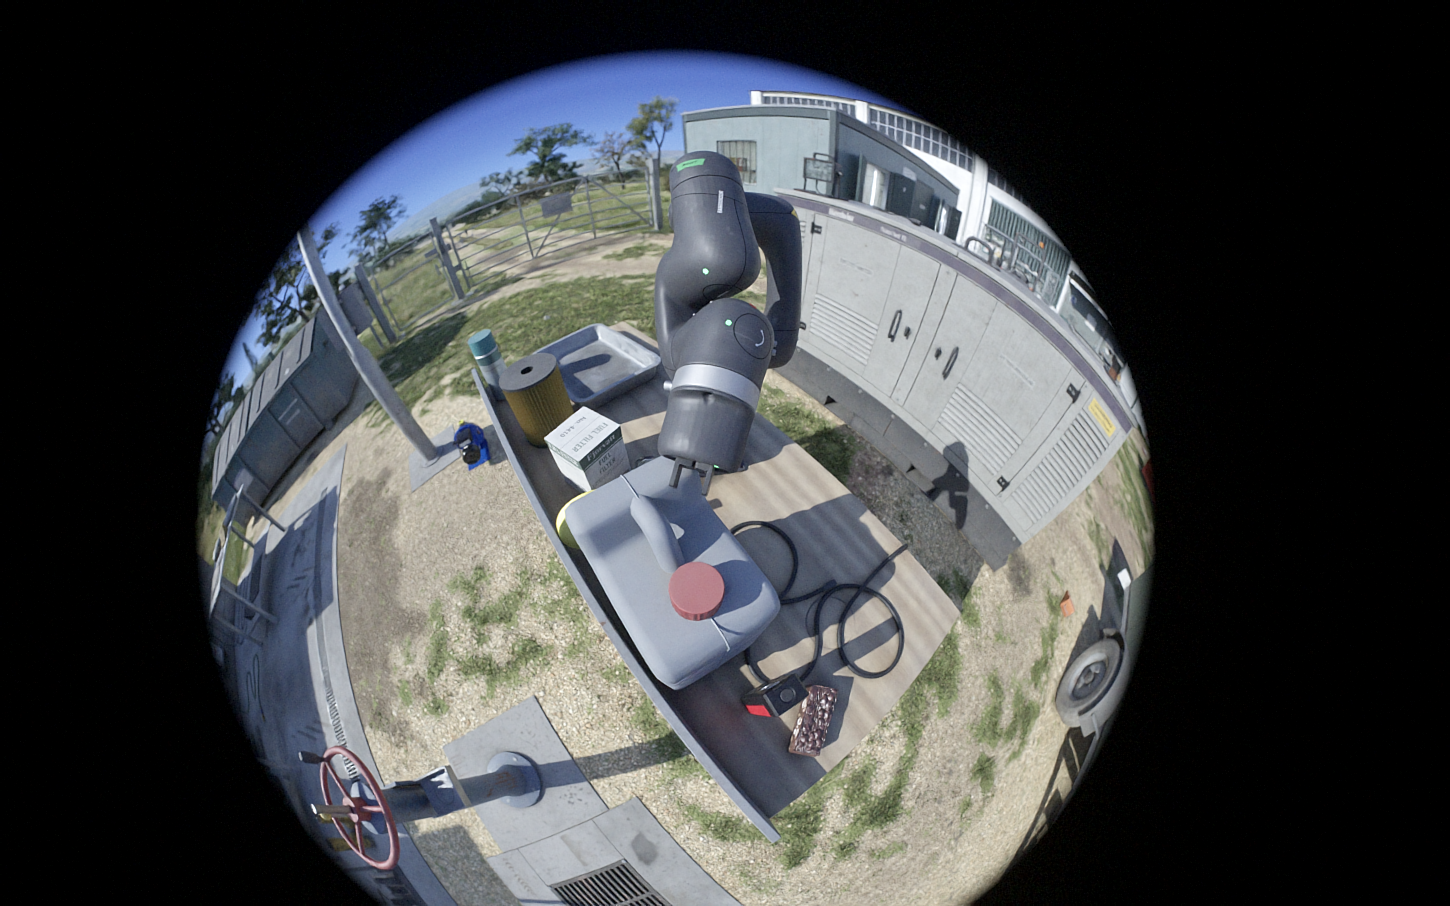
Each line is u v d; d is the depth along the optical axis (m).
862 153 1.849
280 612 1.373
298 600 1.433
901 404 1.426
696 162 0.197
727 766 0.395
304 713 1.007
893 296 1.079
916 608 0.482
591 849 0.882
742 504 0.602
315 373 1.951
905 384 1.334
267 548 1.731
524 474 0.566
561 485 0.647
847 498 0.597
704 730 0.425
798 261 0.330
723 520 0.589
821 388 1.861
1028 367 0.691
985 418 1.018
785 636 0.485
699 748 0.347
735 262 0.232
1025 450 0.887
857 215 0.899
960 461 1.265
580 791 1.018
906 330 1.121
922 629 0.463
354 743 0.997
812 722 0.390
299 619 1.356
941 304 0.899
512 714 1.175
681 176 0.211
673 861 0.854
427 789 0.531
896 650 0.453
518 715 1.174
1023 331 0.623
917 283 0.929
